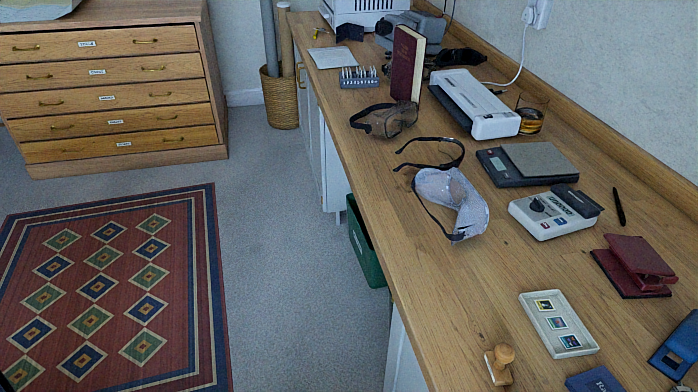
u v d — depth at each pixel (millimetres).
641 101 1019
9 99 2008
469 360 651
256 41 2776
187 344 1517
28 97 2021
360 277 1774
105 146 2251
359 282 1753
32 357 1472
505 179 993
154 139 2288
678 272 795
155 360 1467
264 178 2324
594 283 773
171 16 1942
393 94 1364
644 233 879
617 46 1065
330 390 1393
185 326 1576
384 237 863
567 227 851
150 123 2229
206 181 2294
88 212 2082
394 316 915
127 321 1591
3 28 1820
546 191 989
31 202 2145
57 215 2062
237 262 1835
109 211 2089
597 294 753
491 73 1546
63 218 2045
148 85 2109
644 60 997
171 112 2218
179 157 2394
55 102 2061
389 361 1019
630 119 1056
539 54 1357
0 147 2553
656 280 740
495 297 746
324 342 1532
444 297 745
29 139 2142
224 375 1426
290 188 2254
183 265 1813
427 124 1239
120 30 1934
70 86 2049
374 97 1379
